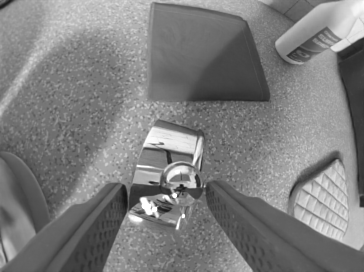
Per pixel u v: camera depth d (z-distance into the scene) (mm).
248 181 180
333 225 221
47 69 108
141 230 124
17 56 87
